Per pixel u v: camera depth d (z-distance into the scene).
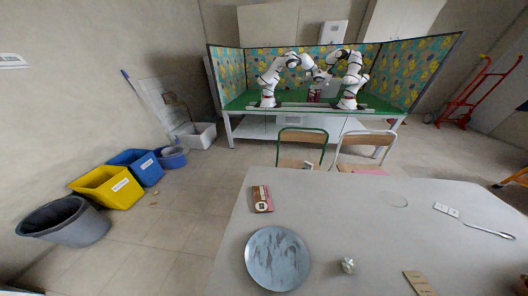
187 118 2.630
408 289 0.431
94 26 1.287
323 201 0.696
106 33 1.374
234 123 3.185
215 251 1.099
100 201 1.333
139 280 0.968
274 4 2.297
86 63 1.256
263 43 2.646
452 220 0.601
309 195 0.728
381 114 1.583
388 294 0.424
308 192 0.744
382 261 0.491
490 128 2.411
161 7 1.923
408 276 0.454
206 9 2.697
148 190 1.630
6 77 0.904
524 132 2.074
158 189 1.638
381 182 0.786
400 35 2.319
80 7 1.192
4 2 0.877
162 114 2.082
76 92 1.212
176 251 1.107
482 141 2.282
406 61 1.648
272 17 2.400
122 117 1.573
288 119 2.467
